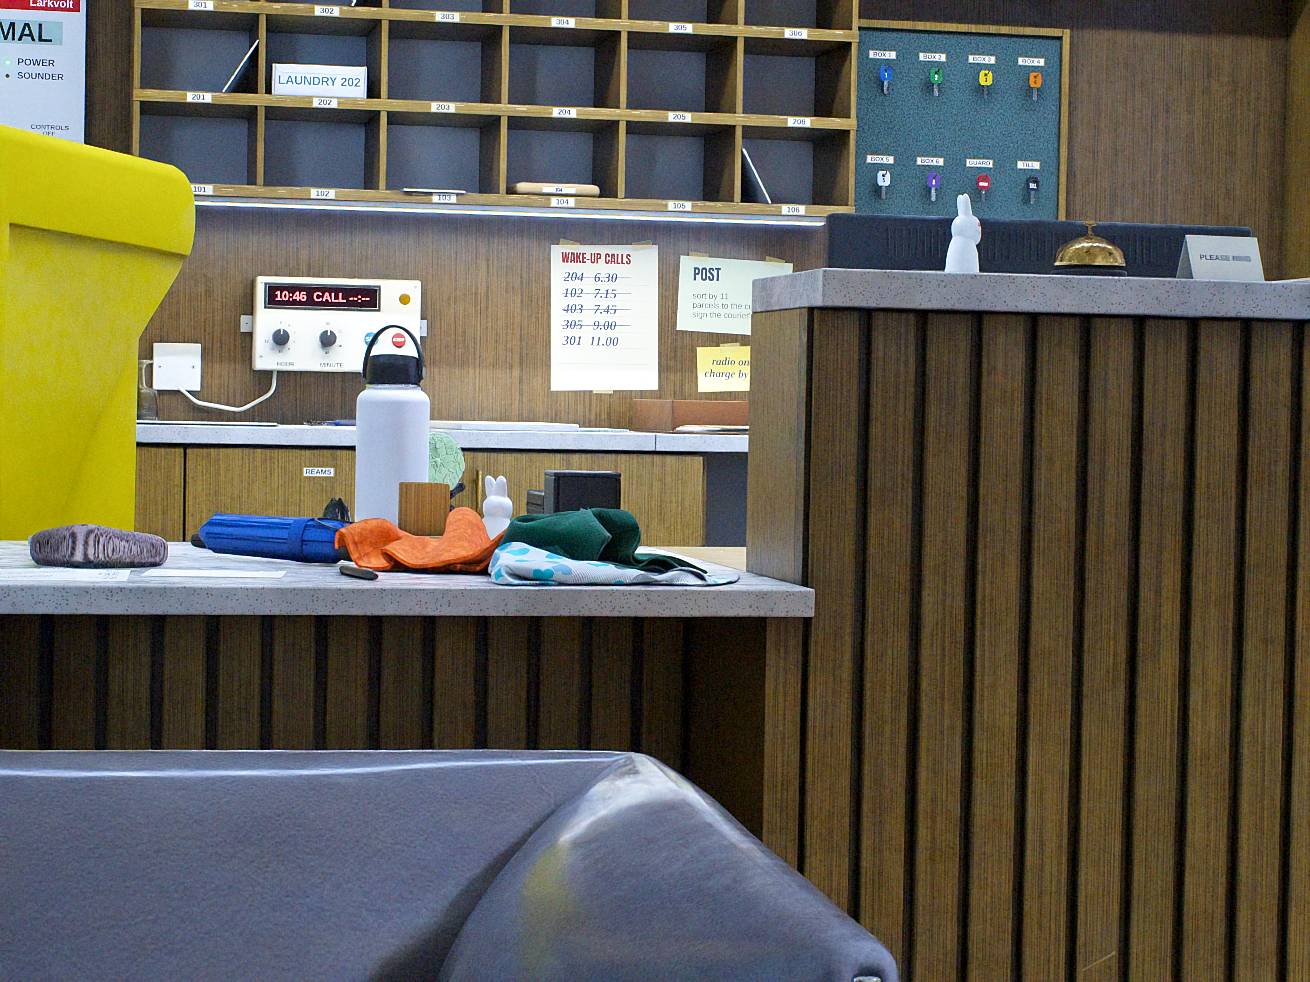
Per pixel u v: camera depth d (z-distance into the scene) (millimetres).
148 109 5086
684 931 1364
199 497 4812
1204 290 3098
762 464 3248
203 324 5227
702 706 3351
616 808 1651
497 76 5114
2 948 1667
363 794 1780
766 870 1393
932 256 3419
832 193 5313
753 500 3287
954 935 3109
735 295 5433
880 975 1212
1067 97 5531
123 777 1769
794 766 3071
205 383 5231
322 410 5277
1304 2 5576
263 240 5244
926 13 5493
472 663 3365
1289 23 5643
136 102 4936
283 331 5151
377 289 5206
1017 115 5521
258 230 5242
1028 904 3126
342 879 1727
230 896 1703
